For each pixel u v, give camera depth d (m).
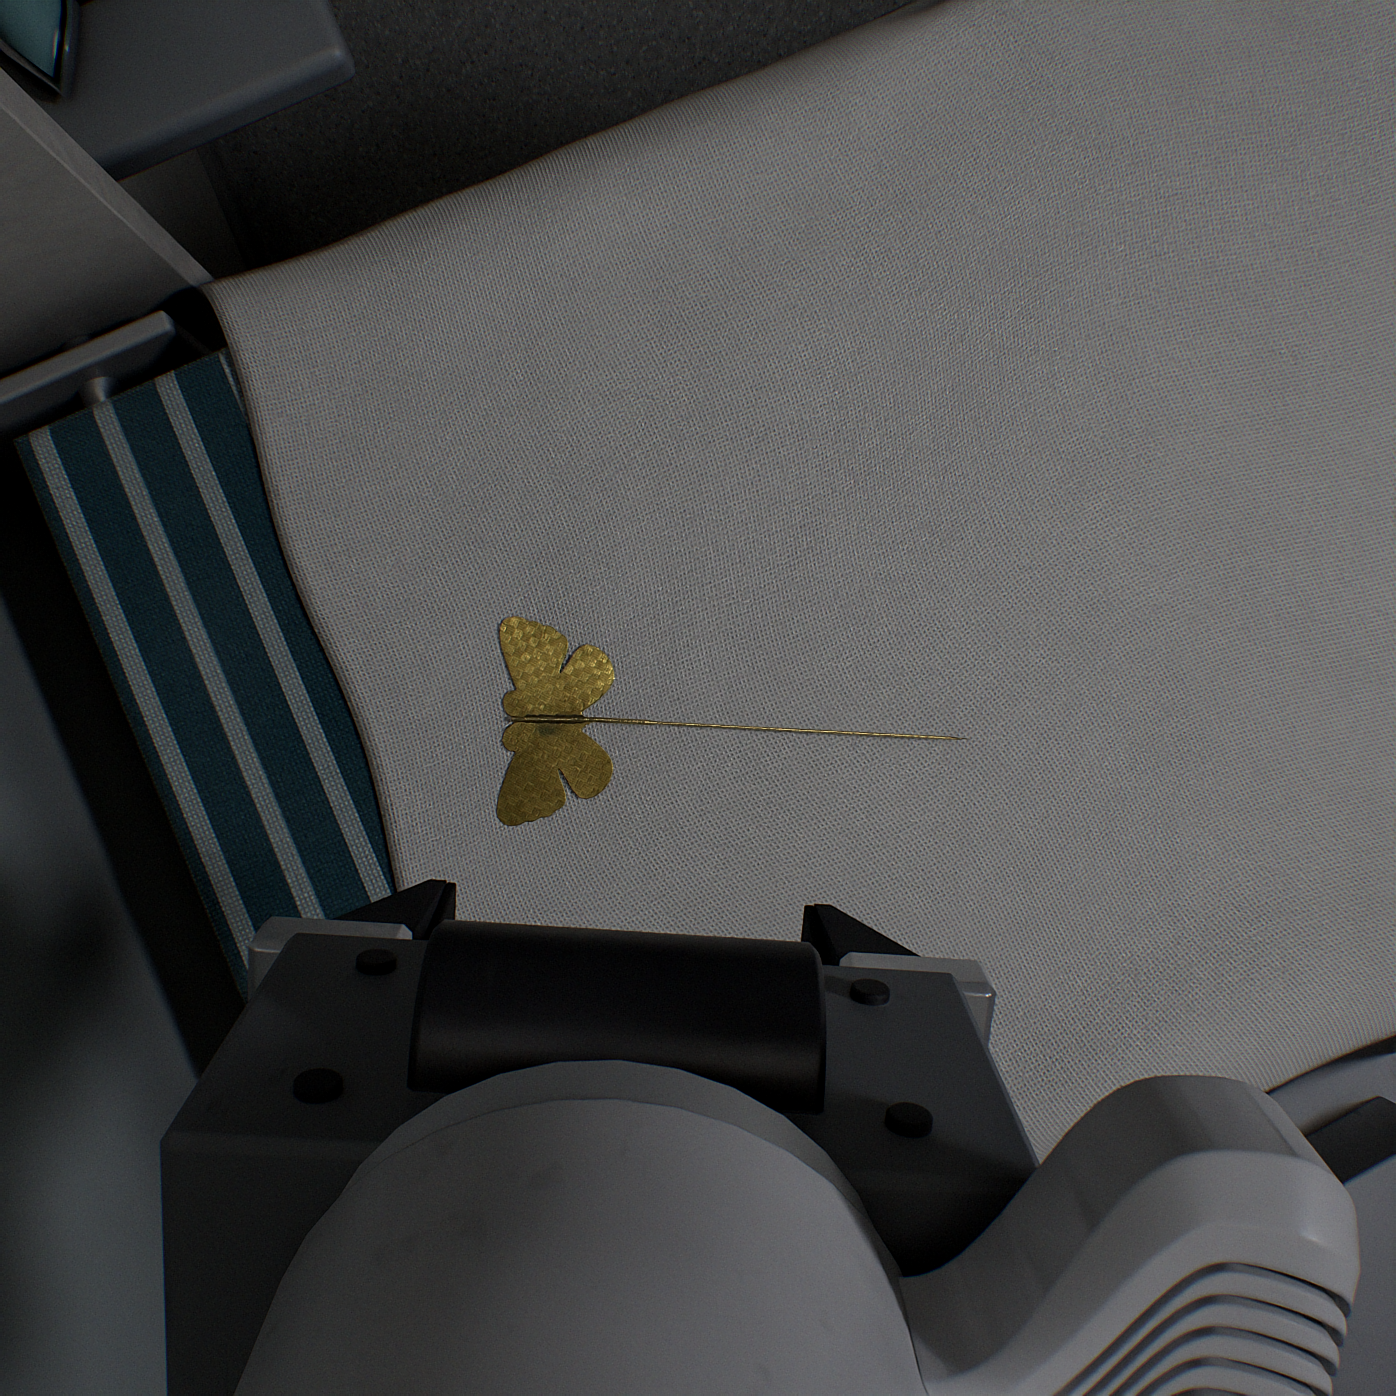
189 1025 0.486
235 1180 0.166
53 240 0.415
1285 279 0.440
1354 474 0.437
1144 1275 0.132
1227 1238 0.130
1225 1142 0.135
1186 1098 0.142
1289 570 0.436
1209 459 0.438
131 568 0.446
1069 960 0.432
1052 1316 0.135
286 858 0.441
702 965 0.187
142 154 0.458
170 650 0.445
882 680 0.438
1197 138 0.443
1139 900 0.433
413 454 0.444
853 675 0.438
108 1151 0.402
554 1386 0.110
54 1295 0.349
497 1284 0.121
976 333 0.442
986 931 0.433
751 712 0.438
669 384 0.444
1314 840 0.432
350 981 0.206
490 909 0.437
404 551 0.443
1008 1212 0.150
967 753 0.436
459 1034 0.179
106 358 0.464
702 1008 0.182
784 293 0.444
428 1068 0.178
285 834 0.441
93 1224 0.379
